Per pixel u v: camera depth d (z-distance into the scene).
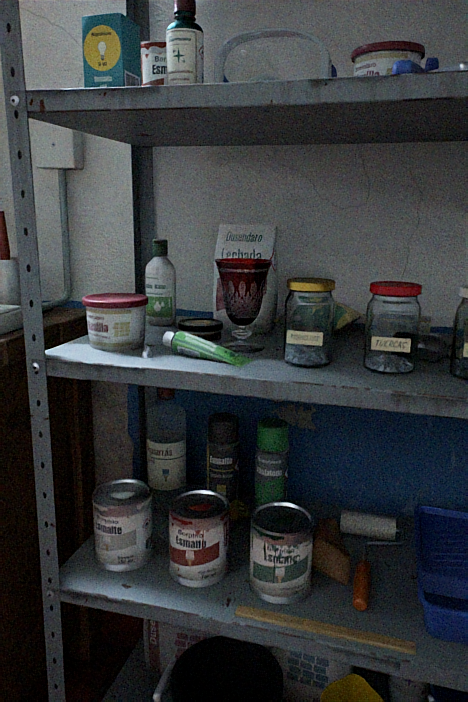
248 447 1.231
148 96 0.705
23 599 1.144
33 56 1.162
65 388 1.225
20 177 0.775
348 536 1.078
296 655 1.141
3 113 1.208
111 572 0.961
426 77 0.619
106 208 1.194
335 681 1.039
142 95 0.707
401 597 0.912
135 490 0.996
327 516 1.146
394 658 0.791
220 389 0.769
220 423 1.092
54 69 1.156
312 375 0.767
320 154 1.055
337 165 1.051
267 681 1.069
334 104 0.653
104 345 0.877
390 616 0.869
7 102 0.755
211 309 1.182
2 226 1.136
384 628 0.844
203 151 1.112
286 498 1.119
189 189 1.136
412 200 1.030
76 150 1.150
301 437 1.192
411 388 0.718
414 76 0.622
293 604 0.890
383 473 1.162
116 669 1.380
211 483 1.127
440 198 1.017
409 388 0.717
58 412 1.206
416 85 0.624
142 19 1.073
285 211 1.095
